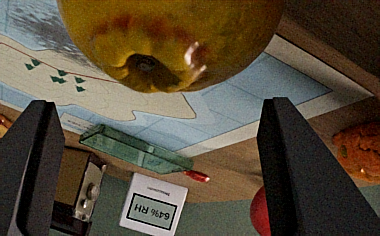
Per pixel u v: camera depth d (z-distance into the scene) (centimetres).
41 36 28.0
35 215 7.5
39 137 8.4
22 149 8.0
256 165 44.5
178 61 11.3
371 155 26.8
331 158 7.8
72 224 55.6
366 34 18.8
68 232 59.1
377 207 106.5
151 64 12.1
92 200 58.2
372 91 23.7
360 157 27.5
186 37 11.0
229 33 11.3
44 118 8.7
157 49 11.1
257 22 11.6
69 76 33.9
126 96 34.9
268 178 8.7
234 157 43.8
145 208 63.6
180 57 11.2
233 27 11.2
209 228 81.8
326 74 23.4
